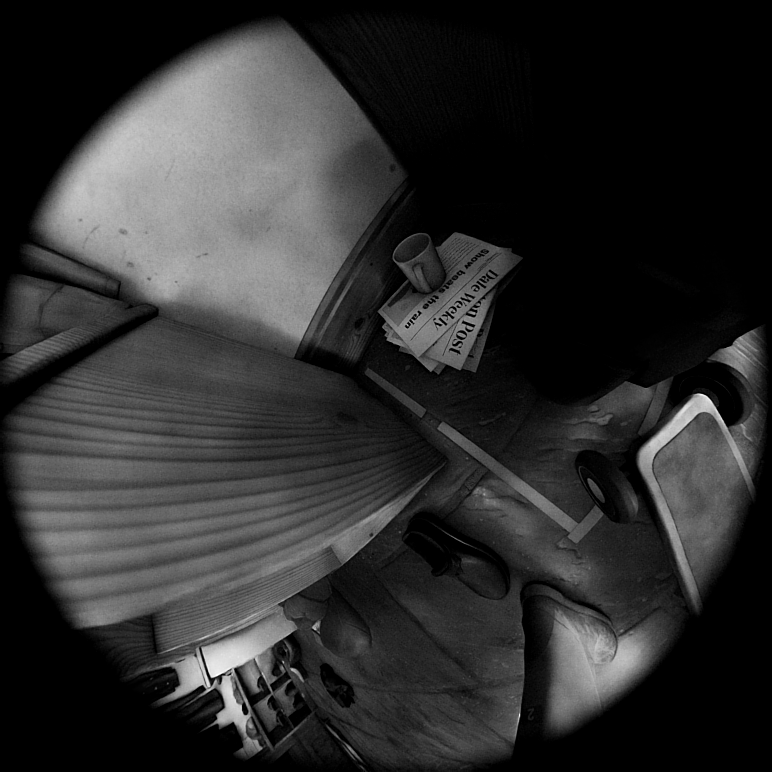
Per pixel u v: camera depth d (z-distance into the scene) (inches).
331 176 7.57
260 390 6.43
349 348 17.03
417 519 10.62
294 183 6.70
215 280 7.31
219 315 8.55
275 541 2.26
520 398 9.30
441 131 5.02
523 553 6.74
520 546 7.02
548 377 5.83
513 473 8.58
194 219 4.61
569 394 5.11
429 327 12.05
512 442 9.13
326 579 10.52
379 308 16.76
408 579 10.64
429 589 9.38
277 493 3.20
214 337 7.71
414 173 9.37
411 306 13.35
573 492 6.08
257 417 4.97
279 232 8.23
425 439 12.88
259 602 5.95
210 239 5.84
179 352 4.63
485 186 7.70
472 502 9.76
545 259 3.49
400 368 15.54
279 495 3.18
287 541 2.39
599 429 5.85
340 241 11.19
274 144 4.38
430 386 13.47
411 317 13.16
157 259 4.31
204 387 4.33
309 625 9.08
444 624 7.55
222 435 3.48
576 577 4.18
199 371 4.72
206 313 7.88
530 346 7.62
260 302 10.08
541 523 6.73
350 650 6.43
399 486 5.91
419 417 13.63
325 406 8.79
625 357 2.59
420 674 6.05
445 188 9.66
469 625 6.55
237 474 2.94
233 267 7.66
